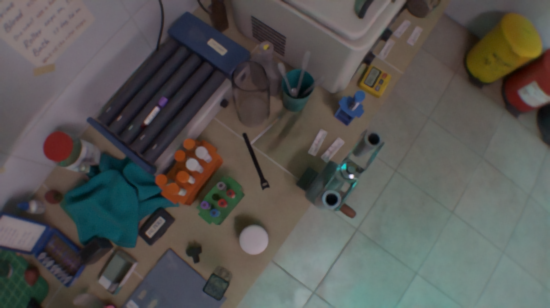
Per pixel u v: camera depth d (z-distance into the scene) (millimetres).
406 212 1531
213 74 628
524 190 1559
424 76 1701
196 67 644
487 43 1482
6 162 545
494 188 1560
